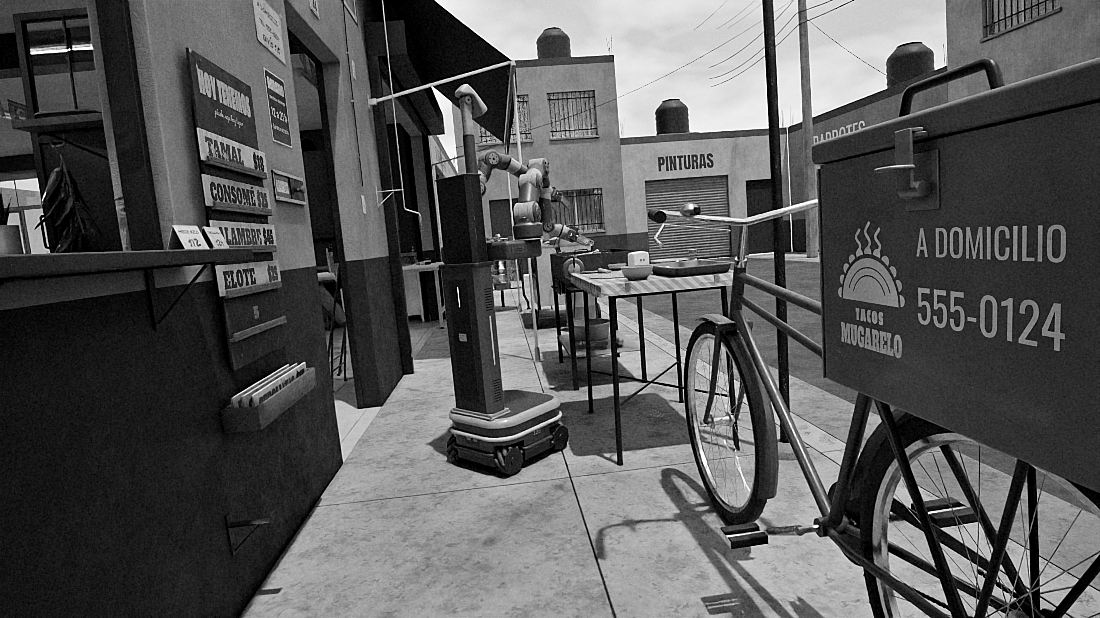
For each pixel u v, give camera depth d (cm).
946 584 82.4
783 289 139.5
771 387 150.2
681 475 229.7
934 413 64.5
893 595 107.8
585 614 149.9
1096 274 44.7
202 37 171.5
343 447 297.1
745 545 137.7
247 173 184.7
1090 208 44.7
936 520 108.2
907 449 98.3
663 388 356.8
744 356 164.9
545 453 266.1
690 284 234.4
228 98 178.9
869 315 74.7
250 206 184.9
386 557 186.3
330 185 351.2
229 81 180.5
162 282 140.3
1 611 86.0
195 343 153.1
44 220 150.5
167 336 140.3
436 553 186.4
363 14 428.2
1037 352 50.7
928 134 60.8
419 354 540.7
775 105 223.6
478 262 237.6
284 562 187.7
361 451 289.0
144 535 123.4
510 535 194.2
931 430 91.5
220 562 154.0
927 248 63.3
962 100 55.8
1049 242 48.5
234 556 162.0
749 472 226.7
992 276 54.9
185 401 145.5
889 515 108.4
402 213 798.4
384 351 395.4
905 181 62.2
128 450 121.3
